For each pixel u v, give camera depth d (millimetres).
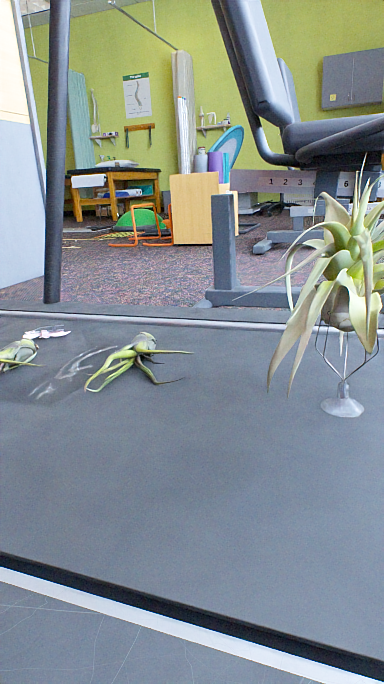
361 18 6130
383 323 701
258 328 740
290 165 1202
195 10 6800
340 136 919
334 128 974
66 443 434
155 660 220
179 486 362
